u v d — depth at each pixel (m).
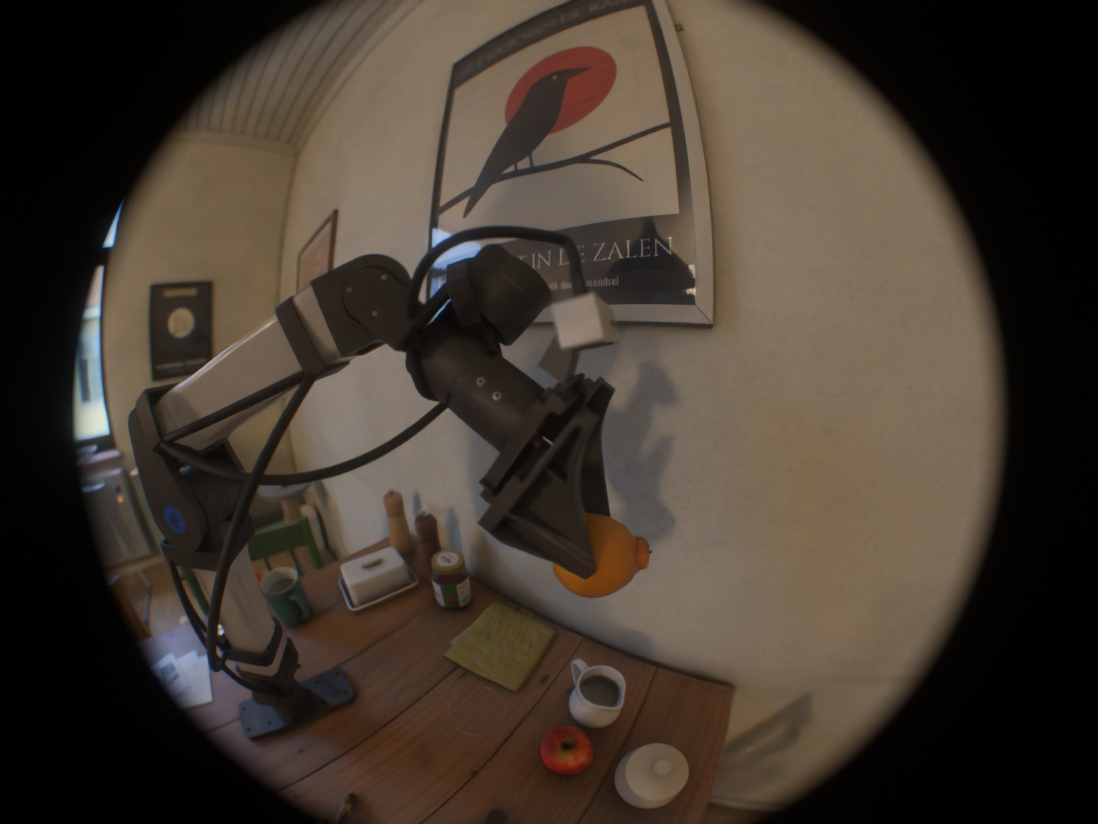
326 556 1.417
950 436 0.131
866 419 0.199
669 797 0.128
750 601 0.291
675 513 0.340
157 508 0.107
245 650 0.163
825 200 0.178
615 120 0.272
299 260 1.083
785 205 0.206
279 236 1.384
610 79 0.254
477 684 0.338
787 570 0.262
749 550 0.289
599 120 0.282
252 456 1.485
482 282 0.202
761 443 0.272
